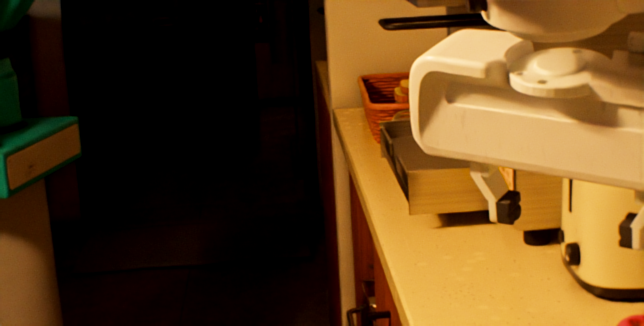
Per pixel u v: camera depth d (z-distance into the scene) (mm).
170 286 3817
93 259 4150
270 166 5518
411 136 1562
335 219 2254
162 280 3885
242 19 7507
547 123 633
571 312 1001
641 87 585
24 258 1965
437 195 1268
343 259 2162
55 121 2007
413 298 1067
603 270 1009
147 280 3894
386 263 1202
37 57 4520
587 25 575
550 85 607
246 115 6933
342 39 2062
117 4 7424
